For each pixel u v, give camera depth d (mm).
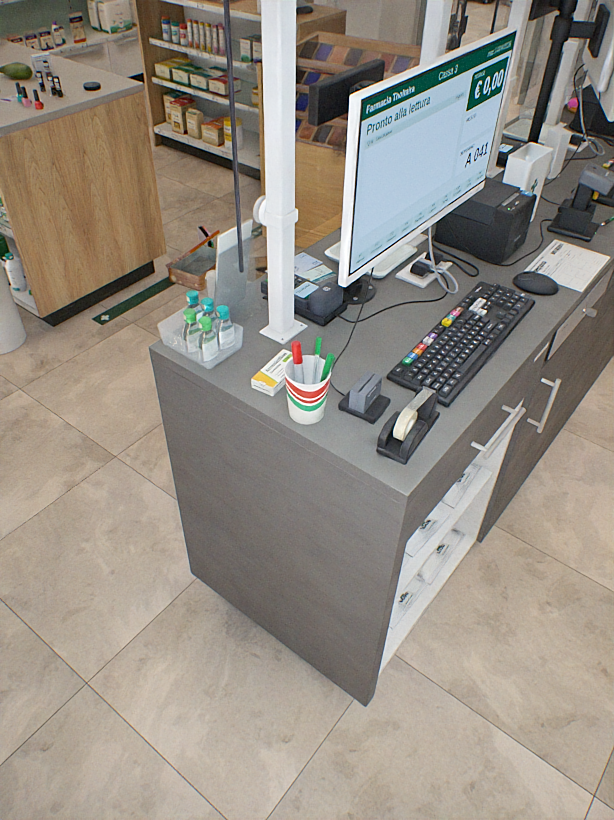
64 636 1869
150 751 1647
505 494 2002
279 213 1202
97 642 1857
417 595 1881
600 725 1713
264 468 1330
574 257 1661
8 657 1821
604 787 1604
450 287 1549
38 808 1550
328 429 1190
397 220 1200
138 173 2911
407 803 1571
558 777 1619
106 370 2744
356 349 1366
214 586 1884
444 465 1198
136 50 5287
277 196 1182
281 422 1201
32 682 1770
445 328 1391
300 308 1431
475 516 1974
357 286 1493
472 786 1601
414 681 1790
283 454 1254
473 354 1318
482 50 1173
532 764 1640
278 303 1342
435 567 1950
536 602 1975
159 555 2075
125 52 5216
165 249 3251
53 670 1796
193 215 3785
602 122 2273
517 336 1410
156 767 1620
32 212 2580
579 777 1620
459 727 1703
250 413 1249
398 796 1582
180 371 1332
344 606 1437
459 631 1901
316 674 1800
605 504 2259
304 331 1410
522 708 1742
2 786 1583
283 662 1824
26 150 2448
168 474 2326
